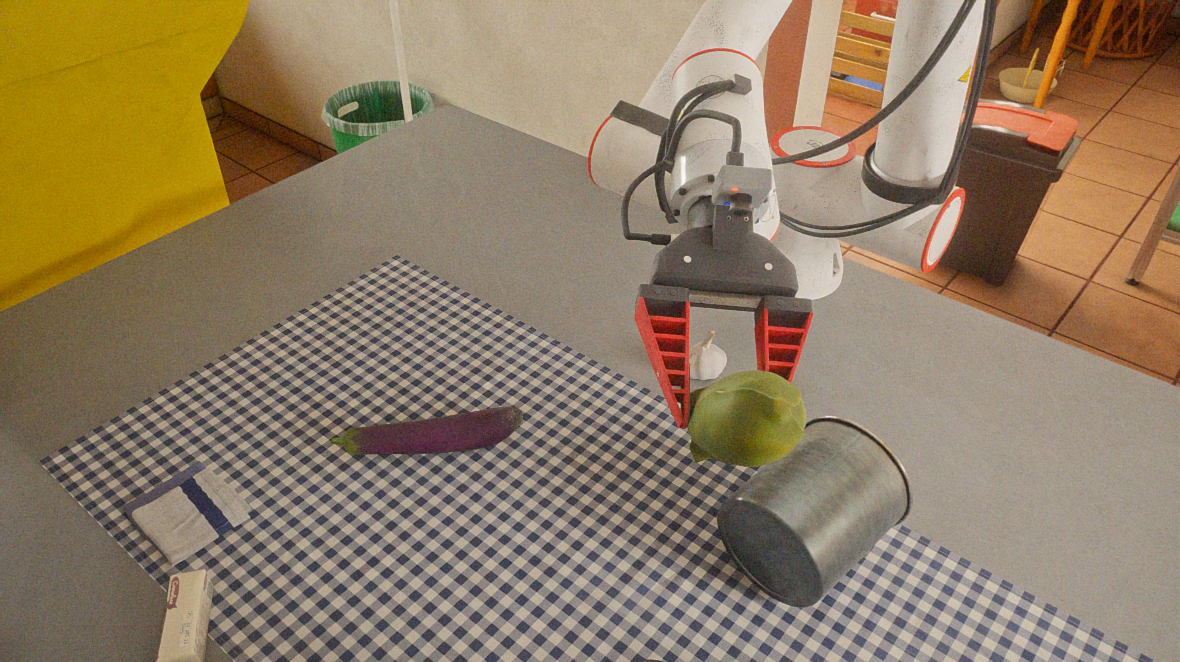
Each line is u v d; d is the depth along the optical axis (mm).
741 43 878
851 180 1164
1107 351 2587
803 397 1134
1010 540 958
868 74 3799
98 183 1438
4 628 886
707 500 1004
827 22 1953
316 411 1121
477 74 2660
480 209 1496
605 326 1249
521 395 1140
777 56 1973
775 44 1961
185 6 1417
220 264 1377
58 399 1144
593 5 2241
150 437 1088
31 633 881
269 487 1024
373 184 1564
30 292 1422
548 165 1612
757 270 656
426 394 1143
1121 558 939
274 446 1075
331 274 1353
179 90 1481
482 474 1037
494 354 1203
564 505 1000
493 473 1038
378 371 1179
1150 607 893
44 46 1280
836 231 1196
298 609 899
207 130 1570
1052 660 848
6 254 1370
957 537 962
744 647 862
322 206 1508
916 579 920
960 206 1168
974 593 906
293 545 961
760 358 645
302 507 1001
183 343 1229
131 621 891
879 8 4017
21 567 943
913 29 960
